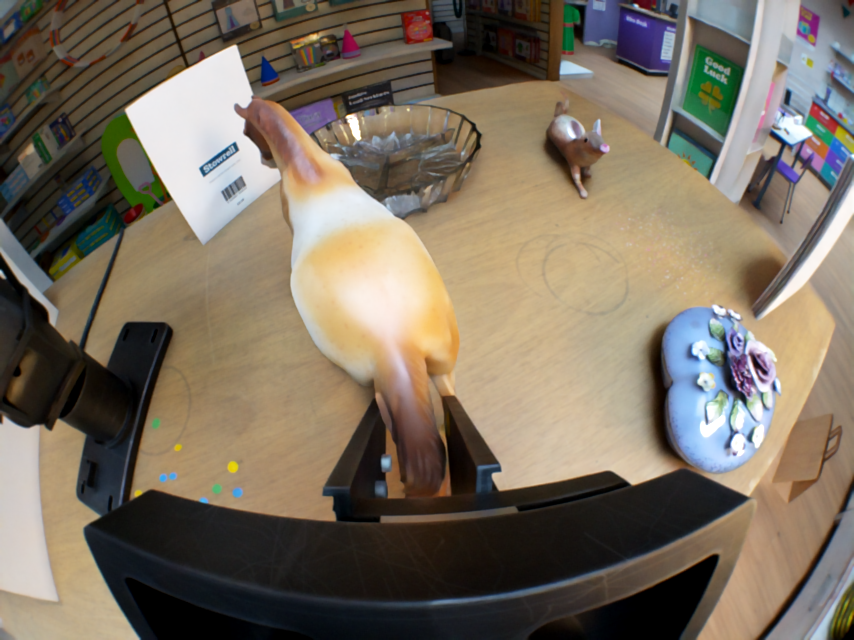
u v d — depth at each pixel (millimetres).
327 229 121
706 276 237
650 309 227
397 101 2271
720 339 158
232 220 345
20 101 777
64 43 776
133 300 295
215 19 1297
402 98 2267
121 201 1785
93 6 742
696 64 439
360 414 208
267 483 183
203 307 275
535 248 273
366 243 112
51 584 91
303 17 1542
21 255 430
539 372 211
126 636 91
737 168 482
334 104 1929
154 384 229
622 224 281
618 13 3603
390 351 102
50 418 131
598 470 168
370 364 106
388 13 1721
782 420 148
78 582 109
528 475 174
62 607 81
